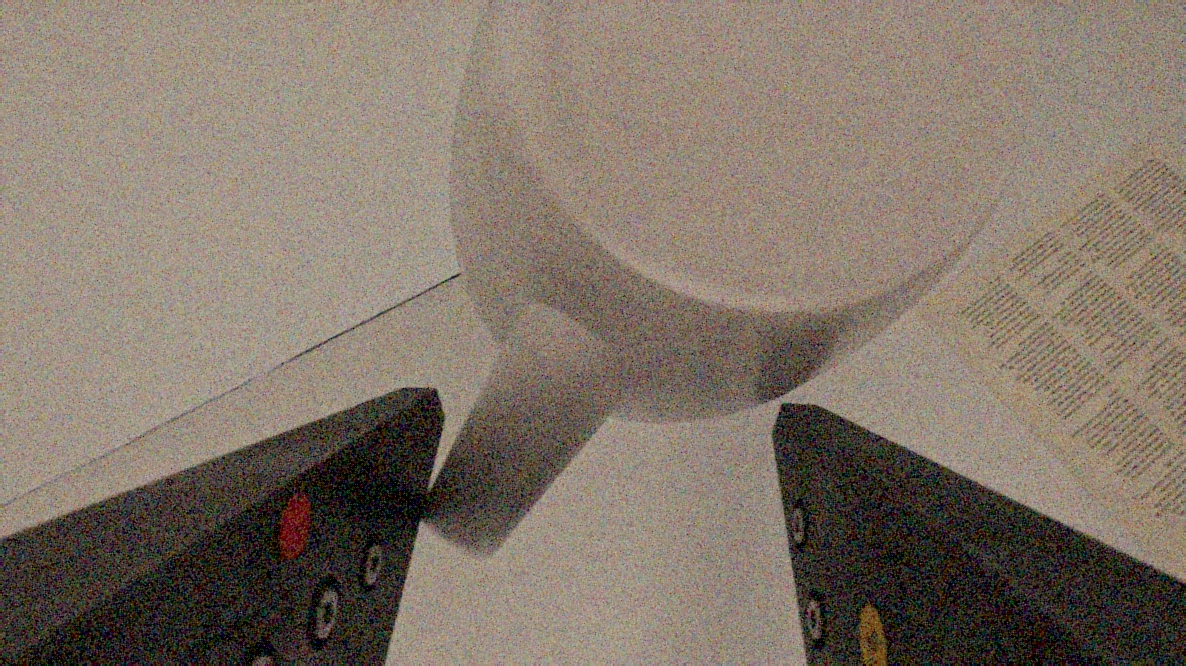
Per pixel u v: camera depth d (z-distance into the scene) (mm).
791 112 66
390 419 98
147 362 329
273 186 273
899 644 69
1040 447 361
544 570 349
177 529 55
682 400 91
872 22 67
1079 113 433
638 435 371
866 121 66
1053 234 404
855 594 82
